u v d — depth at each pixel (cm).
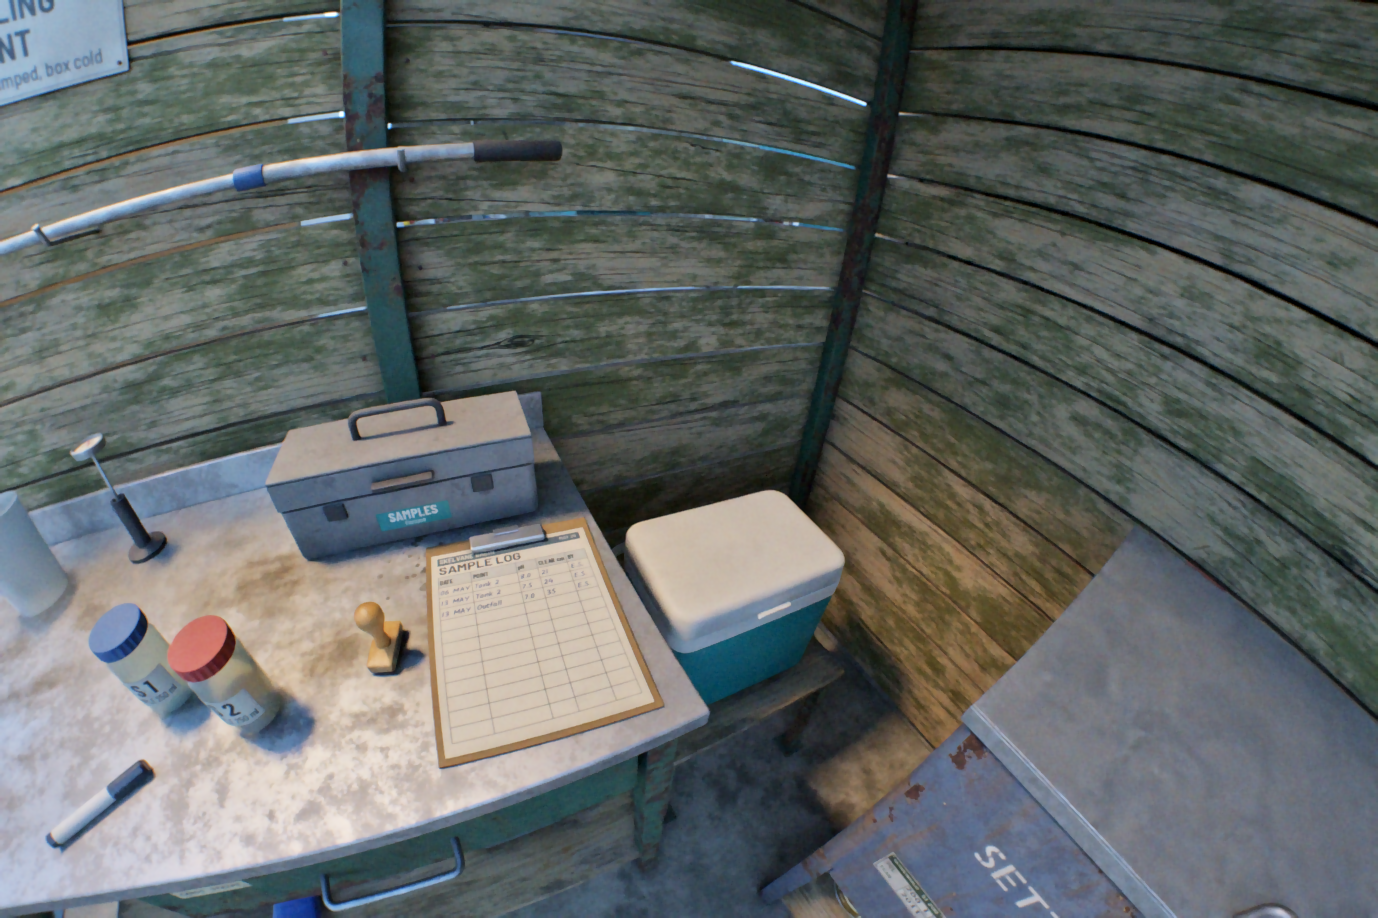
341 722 37.6
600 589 56.3
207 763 29.9
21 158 23.4
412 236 63.9
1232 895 17.9
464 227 67.3
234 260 50.6
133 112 31.0
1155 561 53.3
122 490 48.9
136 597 41.6
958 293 91.4
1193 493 57.7
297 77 42.0
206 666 28.3
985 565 100.5
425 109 54.1
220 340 55.2
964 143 78.3
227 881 23.9
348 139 47.3
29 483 42.0
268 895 29.7
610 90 65.1
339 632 45.9
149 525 52.1
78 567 41.8
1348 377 32.7
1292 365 39.9
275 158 46.6
